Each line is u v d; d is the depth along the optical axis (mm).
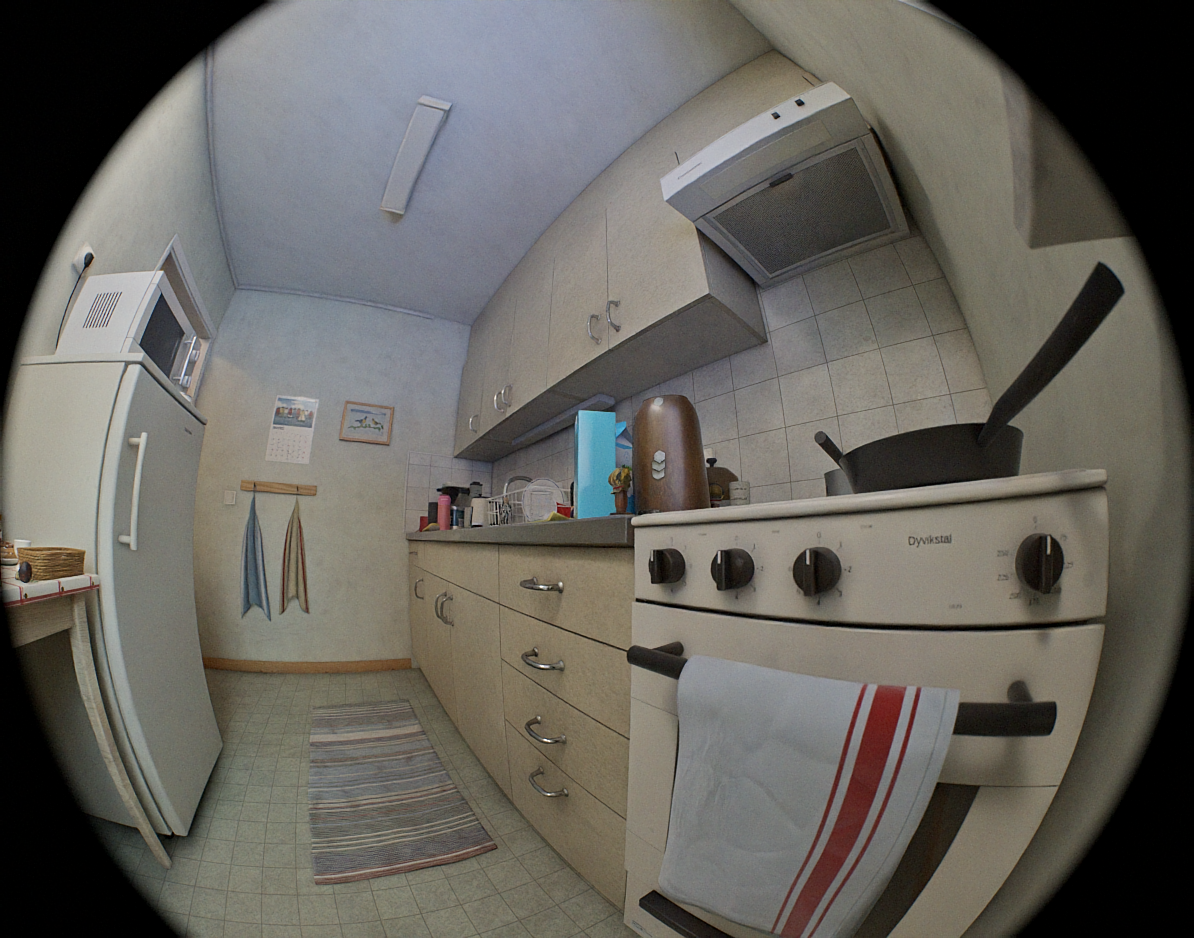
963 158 110
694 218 654
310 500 1698
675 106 776
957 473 197
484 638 902
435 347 2252
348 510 1848
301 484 1666
